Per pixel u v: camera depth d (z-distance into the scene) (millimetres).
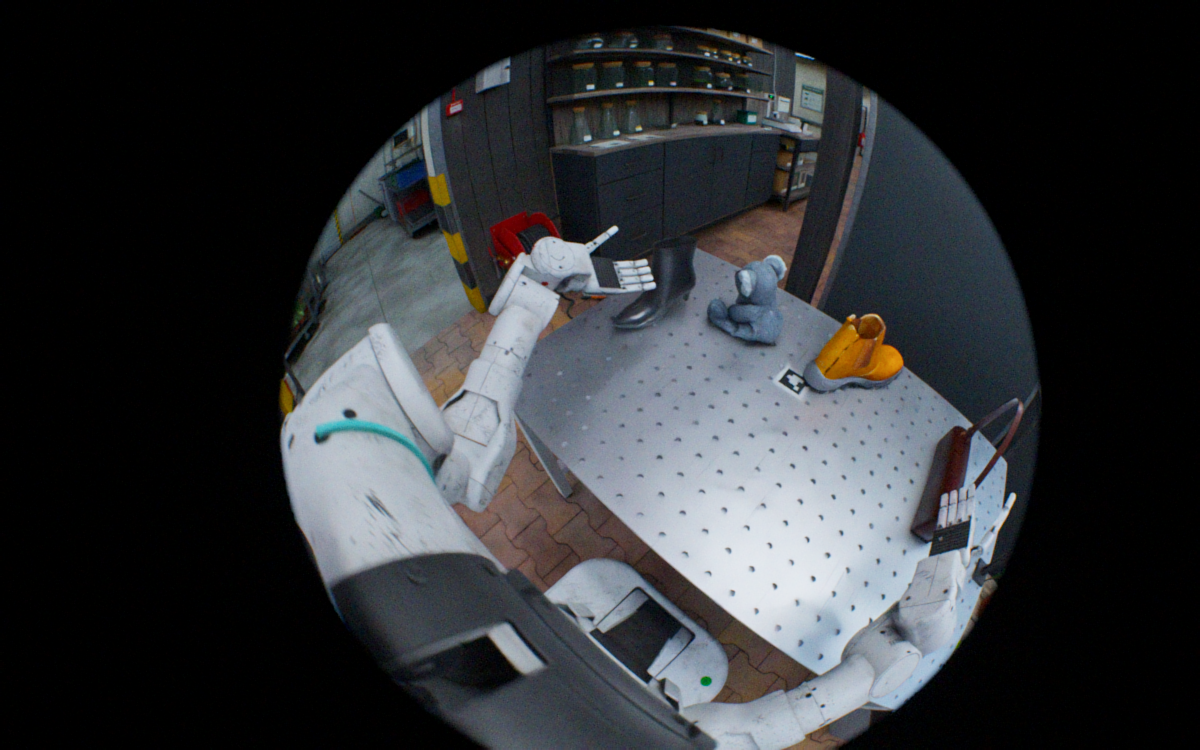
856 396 734
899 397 735
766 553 537
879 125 527
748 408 710
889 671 215
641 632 593
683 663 686
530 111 1289
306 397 130
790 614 473
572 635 106
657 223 2099
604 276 648
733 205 2591
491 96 1026
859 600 473
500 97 1074
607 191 1640
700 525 569
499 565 143
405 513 86
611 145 1477
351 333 1998
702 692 636
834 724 697
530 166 1584
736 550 542
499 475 460
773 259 722
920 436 669
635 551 1212
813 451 651
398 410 152
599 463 634
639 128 1696
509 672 208
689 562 531
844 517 568
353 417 99
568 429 676
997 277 524
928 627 224
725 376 759
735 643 1007
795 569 518
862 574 501
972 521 323
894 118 459
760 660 962
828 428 683
